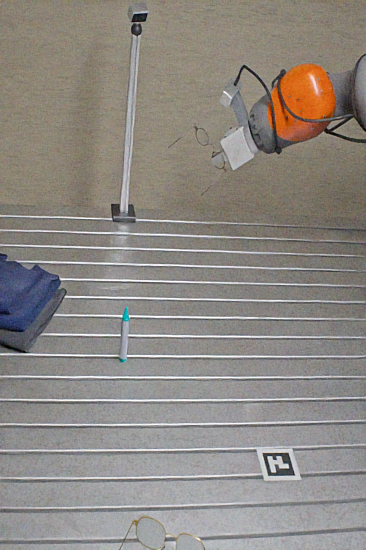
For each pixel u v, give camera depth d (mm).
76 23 2409
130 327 1859
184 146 2607
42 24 2395
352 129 2664
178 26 2457
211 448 1607
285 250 2190
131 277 2005
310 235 2266
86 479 1508
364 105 1806
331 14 2506
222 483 1541
